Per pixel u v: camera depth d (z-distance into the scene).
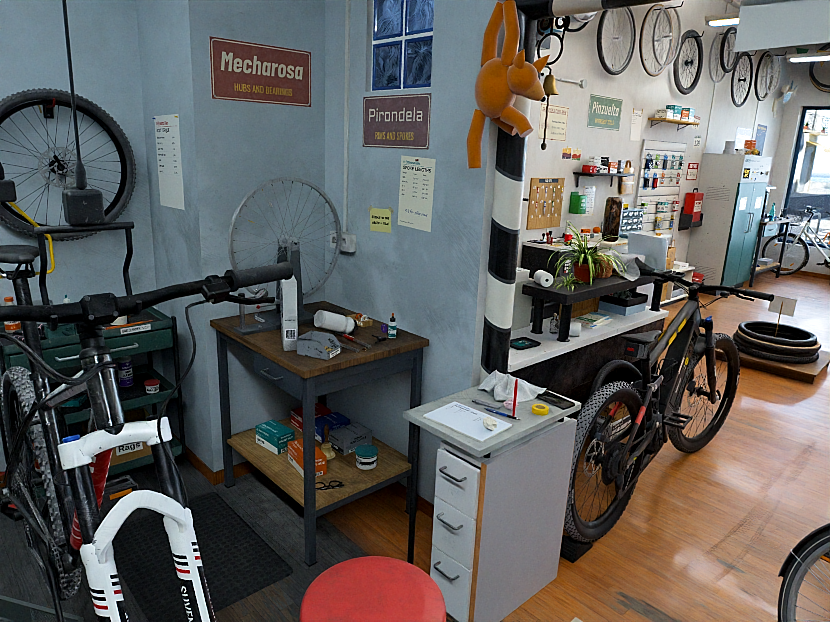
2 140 2.519
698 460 3.349
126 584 2.236
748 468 3.279
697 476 3.178
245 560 2.391
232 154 2.610
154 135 2.817
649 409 2.802
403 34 2.447
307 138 2.846
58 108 2.554
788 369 4.627
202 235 2.601
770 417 3.952
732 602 2.267
